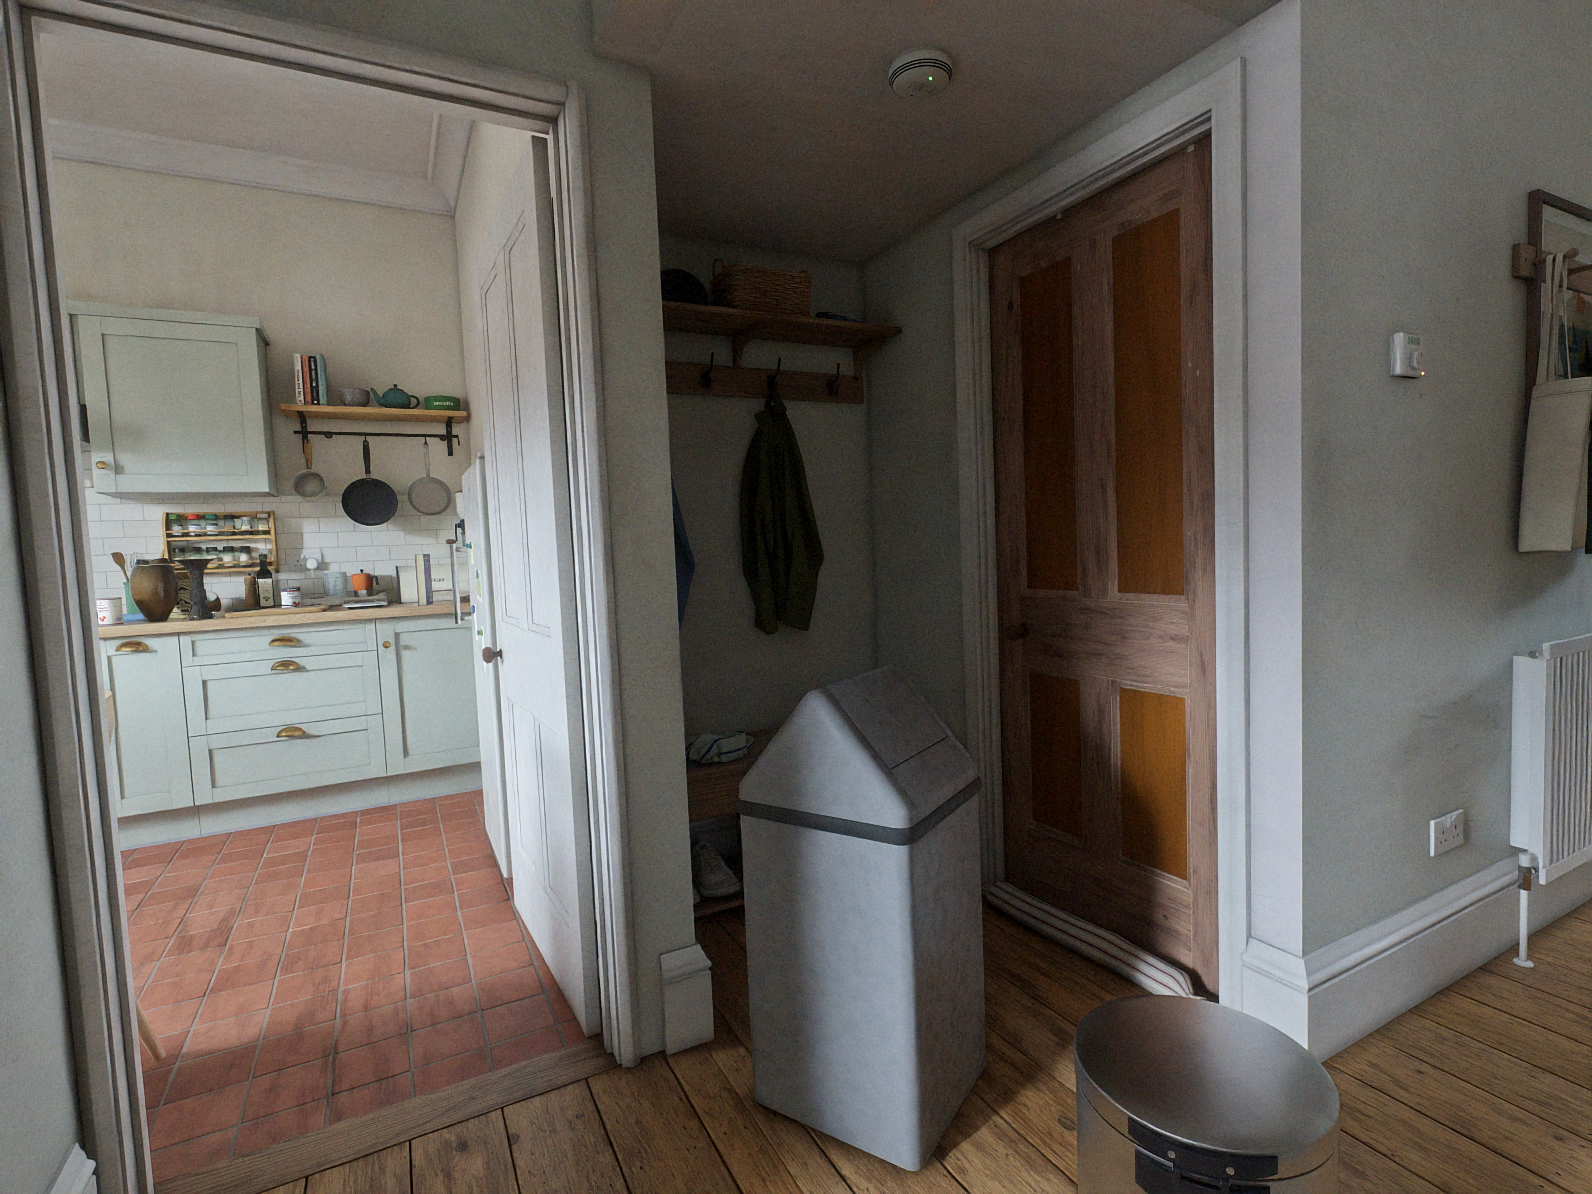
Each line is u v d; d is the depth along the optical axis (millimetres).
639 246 1654
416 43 1446
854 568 2887
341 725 3431
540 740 2041
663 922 1733
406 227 3993
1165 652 1907
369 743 3485
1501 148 1887
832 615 2850
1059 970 1994
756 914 1508
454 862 2877
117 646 3061
